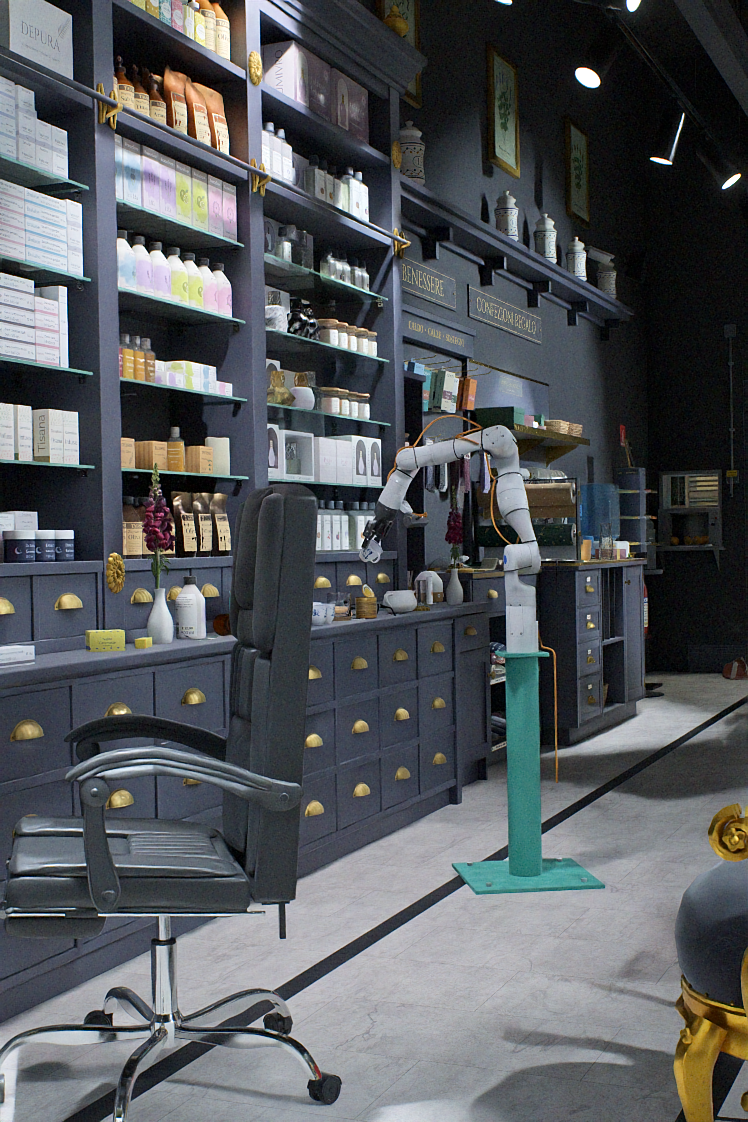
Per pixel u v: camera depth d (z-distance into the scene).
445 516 7.368
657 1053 3.014
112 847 2.833
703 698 9.615
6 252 3.693
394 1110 2.737
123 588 4.089
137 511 4.312
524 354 8.675
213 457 4.706
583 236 9.913
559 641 7.509
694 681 10.756
